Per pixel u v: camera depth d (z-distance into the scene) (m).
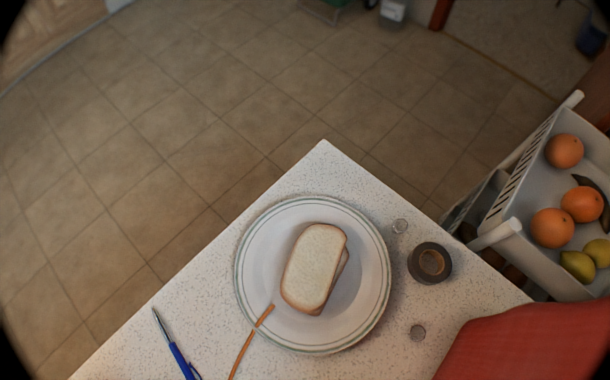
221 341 0.351
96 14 1.763
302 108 1.464
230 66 1.592
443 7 1.590
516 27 1.802
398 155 1.347
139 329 0.354
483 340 0.270
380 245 0.387
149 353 0.342
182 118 1.435
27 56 1.561
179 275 0.385
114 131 1.403
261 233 0.395
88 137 1.389
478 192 0.783
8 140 1.390
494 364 0.228
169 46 1.673
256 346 0.349
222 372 0.335
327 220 0.407
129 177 1.291
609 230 0.504
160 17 1.805
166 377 0.331
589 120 0.774
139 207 1.228
